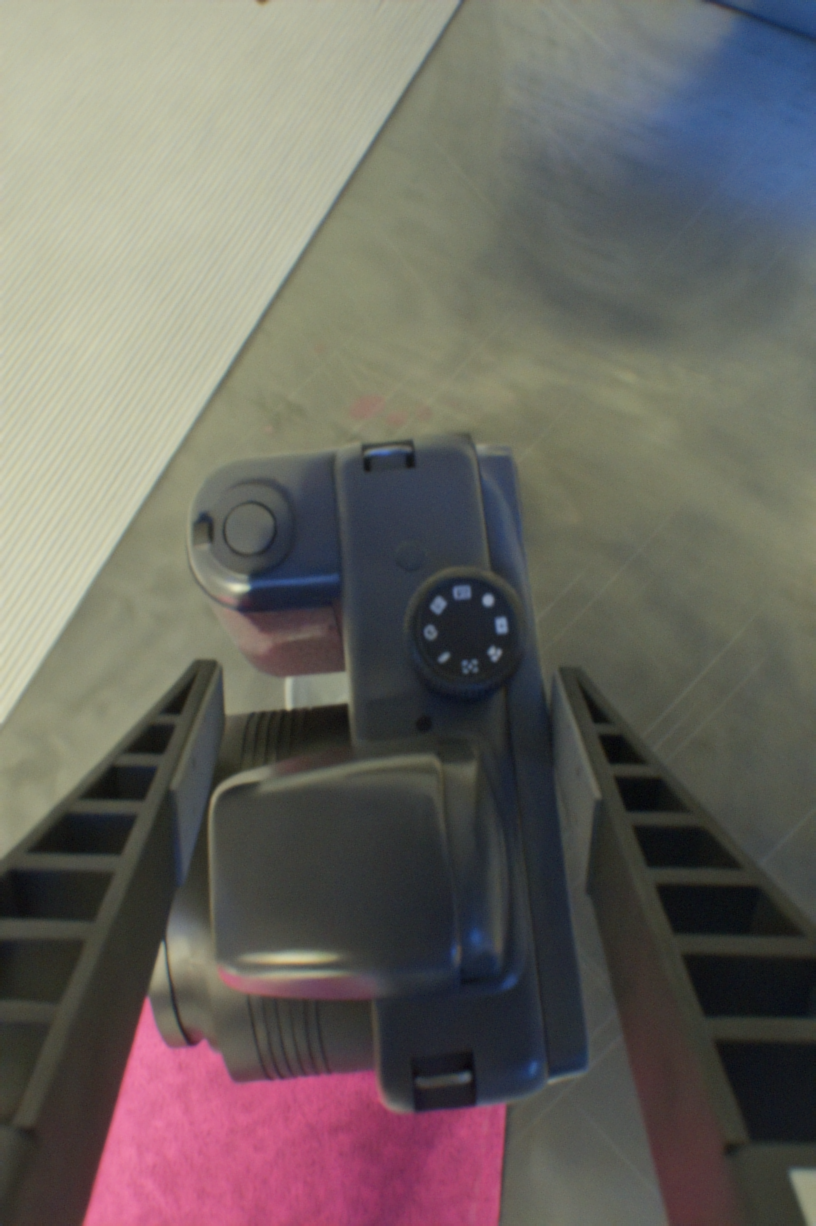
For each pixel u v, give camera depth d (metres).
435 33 0.451
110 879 0.116
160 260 0.398
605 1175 0.286
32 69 0.435
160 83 0.434
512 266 0.408
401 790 0.150
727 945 0.106
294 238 0.405
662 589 0.356
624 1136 0.290
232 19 0.450
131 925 0.114
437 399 0.382
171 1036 0.172
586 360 0.391
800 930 0.108
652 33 0.461
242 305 0.391
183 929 0.166
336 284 0.401
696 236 0.417
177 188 0.412
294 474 0.183
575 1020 0.154
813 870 0.320
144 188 0.412
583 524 0.364
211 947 0.158
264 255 0.401
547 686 0.340
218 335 0.385
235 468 0.183
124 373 0.378
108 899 0.110
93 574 0.346
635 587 0.355
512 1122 0.290
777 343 0.398
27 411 0.370
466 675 0.161
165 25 0.447
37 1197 0.084
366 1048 0.166
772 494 0.372
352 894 0.146
